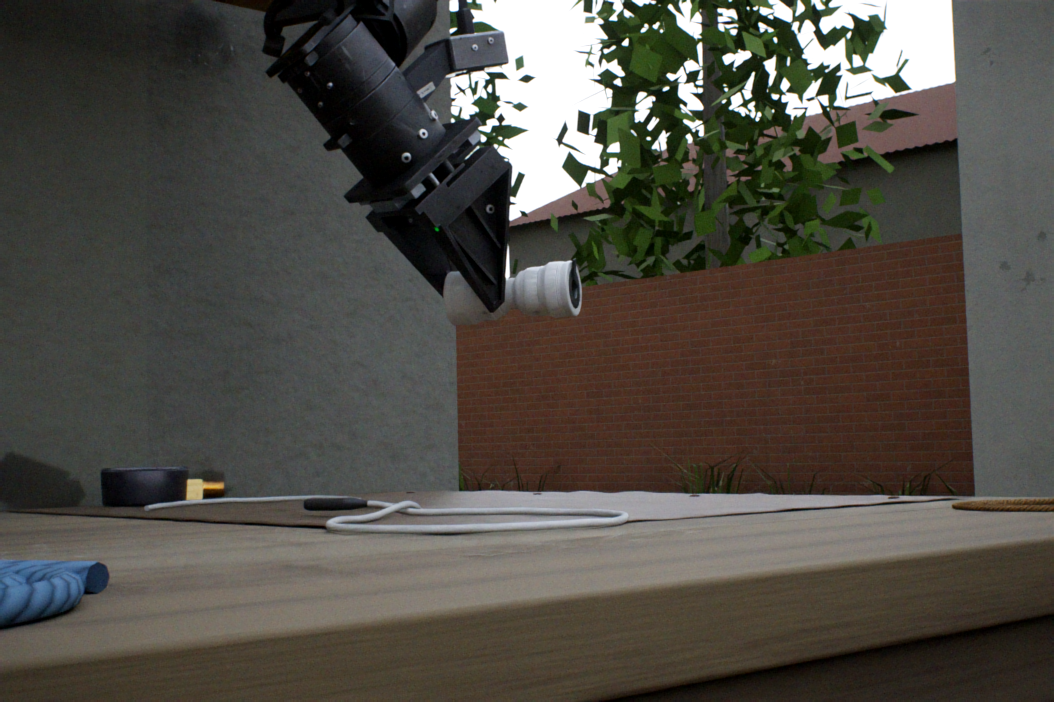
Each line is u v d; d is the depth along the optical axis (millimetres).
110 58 1078
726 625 365
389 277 1239
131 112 1086
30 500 1008
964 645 461
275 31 913
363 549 499
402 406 1237
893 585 416
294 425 1162
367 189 949
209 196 1126
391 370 1232
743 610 370
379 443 1218
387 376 1229
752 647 371
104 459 1050
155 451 1078
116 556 493
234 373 1128
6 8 1026
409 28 949
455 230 936
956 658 457
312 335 1181
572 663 328
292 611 307
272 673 275
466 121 926
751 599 373
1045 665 494
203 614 305
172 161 1106
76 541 589
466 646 308
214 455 1111
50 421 1024
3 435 1001
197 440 1102
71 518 822
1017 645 483
